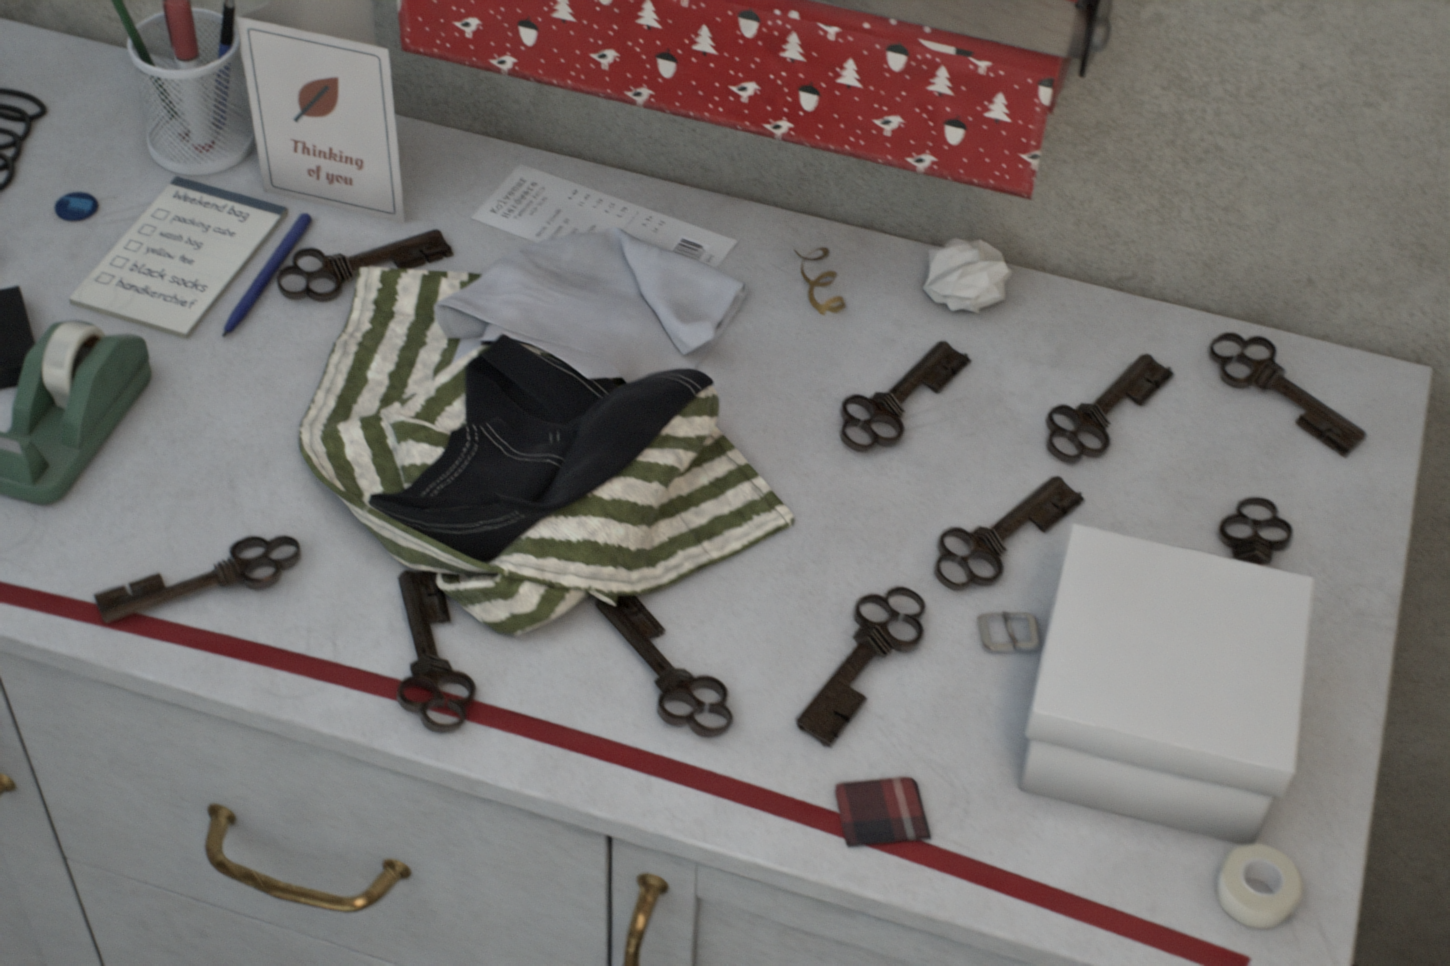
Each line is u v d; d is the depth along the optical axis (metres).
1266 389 1.485
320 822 1.361
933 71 1.334
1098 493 1.417
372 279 1.499
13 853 1.541
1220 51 1.413
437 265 1.542
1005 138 1.355
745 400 1.461
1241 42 1.403
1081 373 1.496
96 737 1.375
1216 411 1.476
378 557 1.348
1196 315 1.544
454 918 1.397
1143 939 1.183
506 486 1.352
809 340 1.506
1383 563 1.386
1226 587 1.253
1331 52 1.387
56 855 1.521
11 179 1.580
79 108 1.647
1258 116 1.440
